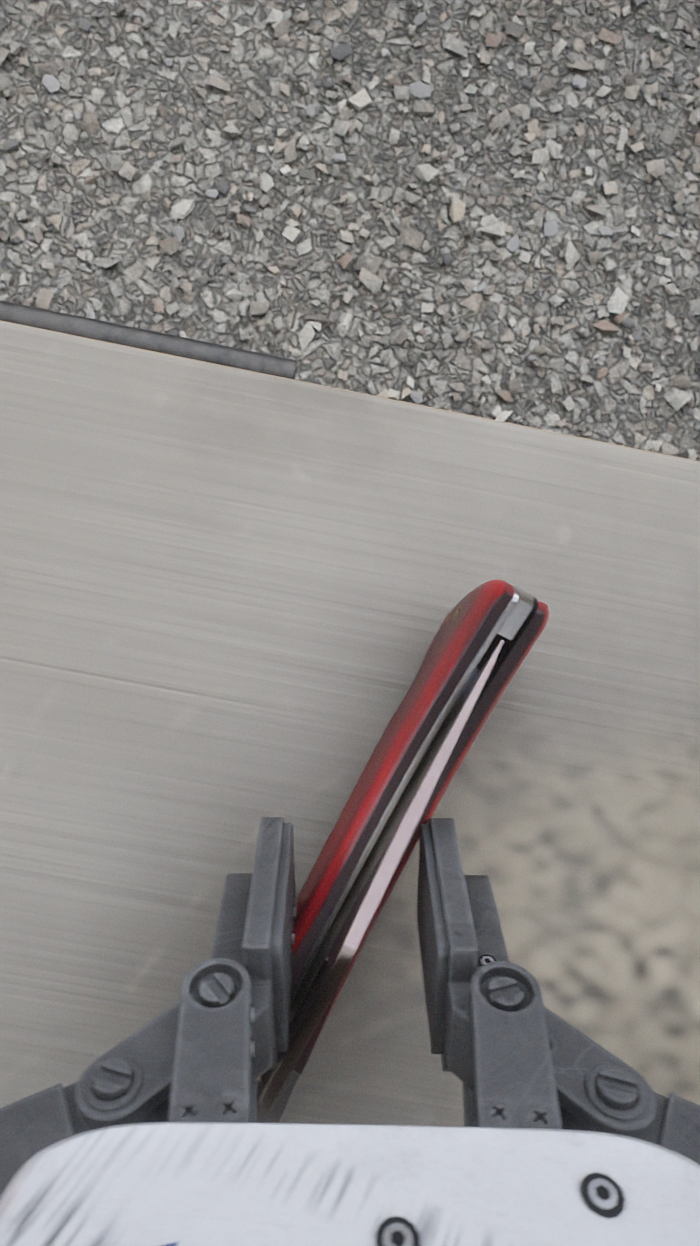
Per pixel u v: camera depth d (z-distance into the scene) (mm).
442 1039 156
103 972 202
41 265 1015
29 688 204
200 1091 124
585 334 1039
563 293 1046
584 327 1047
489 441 213
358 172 1042
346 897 185
